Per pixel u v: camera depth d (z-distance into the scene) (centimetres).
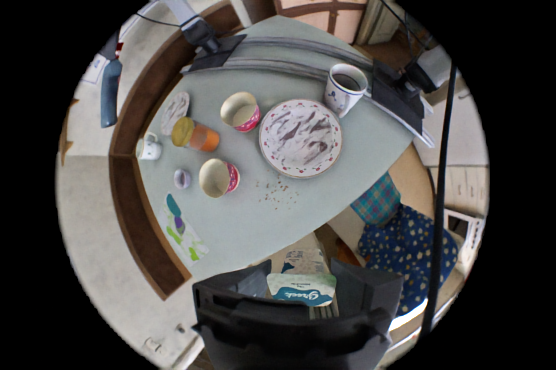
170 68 44.5
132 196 60.7
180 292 53.8
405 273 19.8
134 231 49.8
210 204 32.4
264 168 28.6
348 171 24.8
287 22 22.8
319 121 24.7
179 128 20.0
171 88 61.7
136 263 37.9
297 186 27.4
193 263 37.0
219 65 25.7
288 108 25.0
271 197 28.7
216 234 32.9
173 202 36.2
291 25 22.8
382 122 21.7
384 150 22.3
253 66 26.1
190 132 20.0
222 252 33.1
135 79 30.3
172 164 35.3
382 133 22.0
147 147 29.6
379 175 23.1
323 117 23.7
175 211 36.3
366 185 24.0
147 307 23.4
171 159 35.3
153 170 38.8
